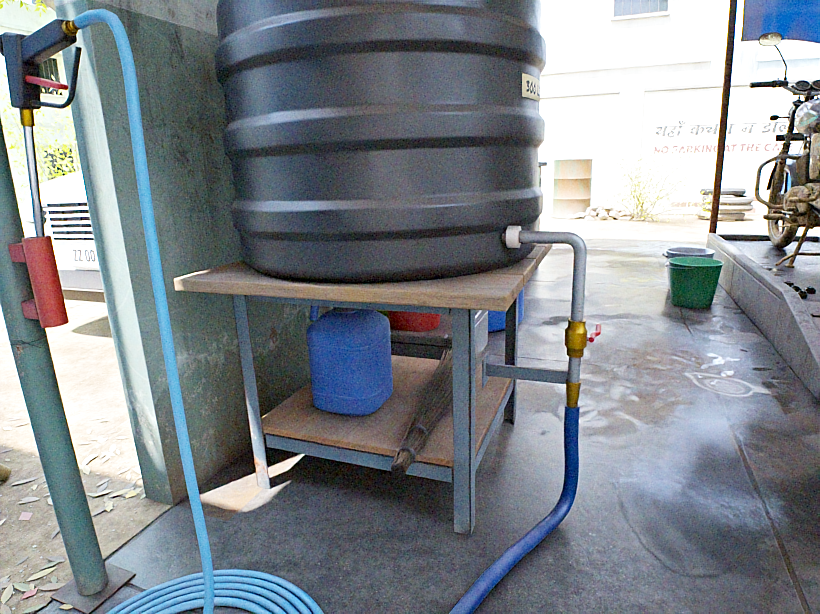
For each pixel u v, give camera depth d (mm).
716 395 1811
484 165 1022
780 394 1791
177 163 1269
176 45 1236
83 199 2410
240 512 1291
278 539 1189
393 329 2203
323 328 1342
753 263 2743
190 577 1059
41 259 819
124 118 1117
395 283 1041
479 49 952
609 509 1243
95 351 2569
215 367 1445
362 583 1051
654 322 2665
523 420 1704
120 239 1141
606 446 1523
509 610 968
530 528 1192
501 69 1000
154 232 714
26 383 899
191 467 799
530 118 1075
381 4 890
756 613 922
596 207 7517
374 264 1015
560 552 1111
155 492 1337
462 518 1174
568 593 1000
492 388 1511
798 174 2953
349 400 1353
